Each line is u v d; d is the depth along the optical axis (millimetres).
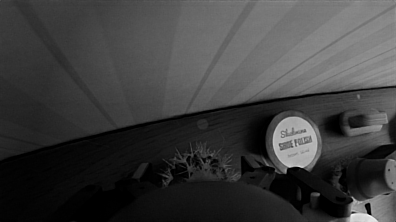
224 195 52
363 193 280
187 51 99
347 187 296
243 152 264
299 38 119
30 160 152
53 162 163
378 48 167
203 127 240
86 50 67
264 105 279
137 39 74
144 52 86
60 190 166
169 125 221
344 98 349
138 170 140
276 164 260
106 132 195
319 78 231
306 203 125
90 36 61
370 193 276
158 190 54
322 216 113
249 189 61
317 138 290
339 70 215
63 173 168
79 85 89
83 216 88
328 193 120
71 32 55
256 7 79
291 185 151
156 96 147
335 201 112
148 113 183
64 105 102
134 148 203
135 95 131
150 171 154
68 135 157
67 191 170
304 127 279
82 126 149
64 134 150
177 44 89
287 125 267
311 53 149
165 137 219
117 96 121
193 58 108
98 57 75
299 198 155
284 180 150
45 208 158
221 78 153
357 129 329
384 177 255
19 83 64
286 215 55
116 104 133
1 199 137
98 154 185
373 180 264
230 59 124
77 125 142
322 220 109
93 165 183
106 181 189
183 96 168
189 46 94
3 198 138
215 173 175
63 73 74
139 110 165
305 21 101
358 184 277
